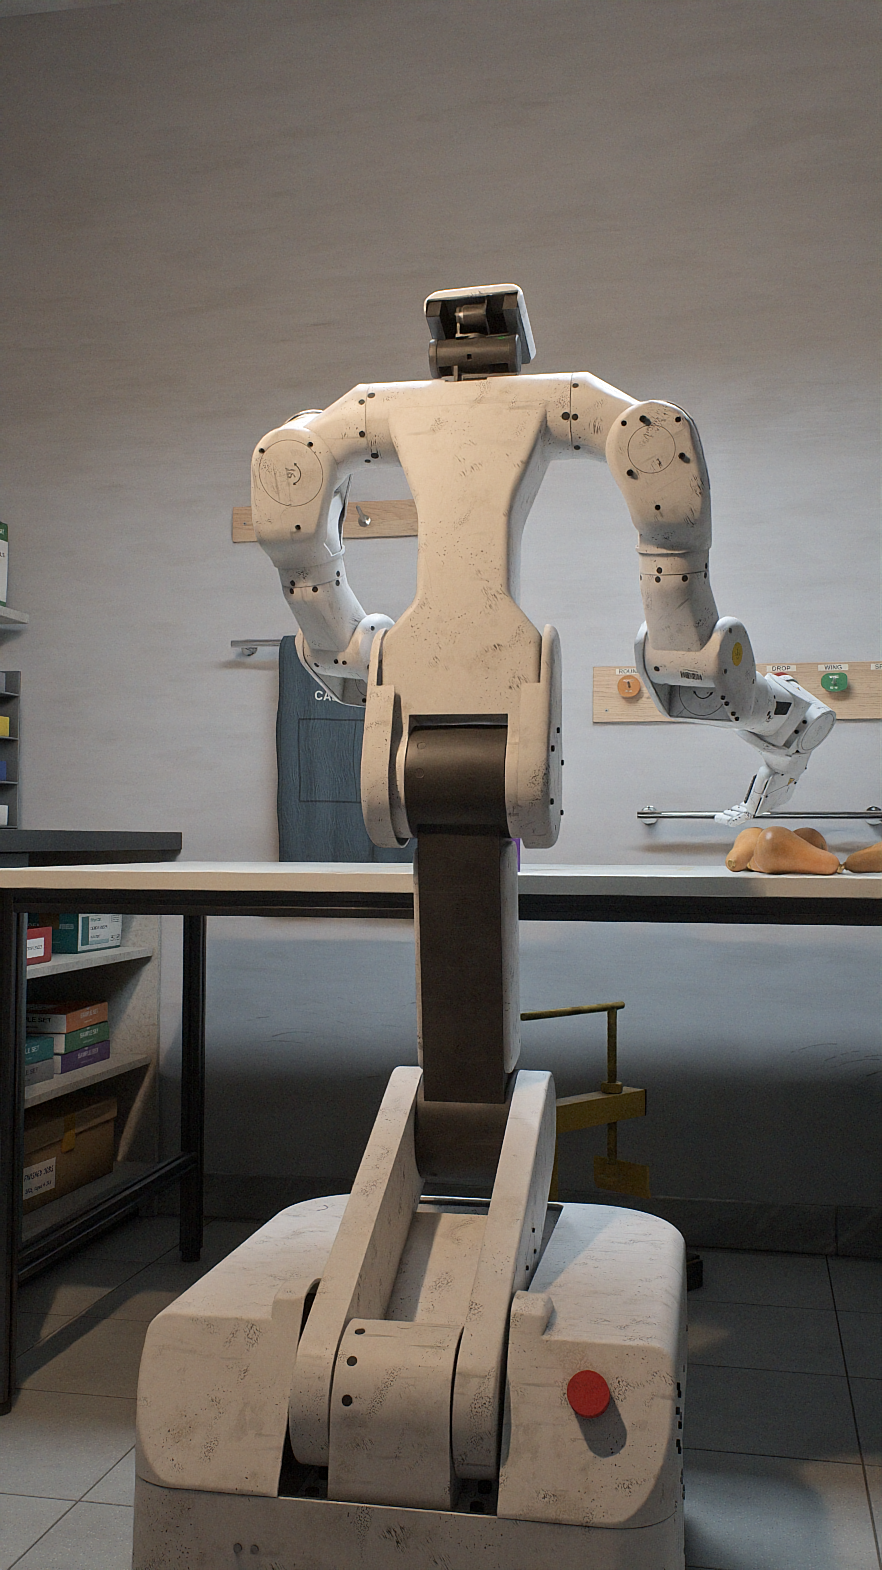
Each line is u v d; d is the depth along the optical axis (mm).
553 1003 3115
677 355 3107
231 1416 1369
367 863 2826
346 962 3213
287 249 3298
